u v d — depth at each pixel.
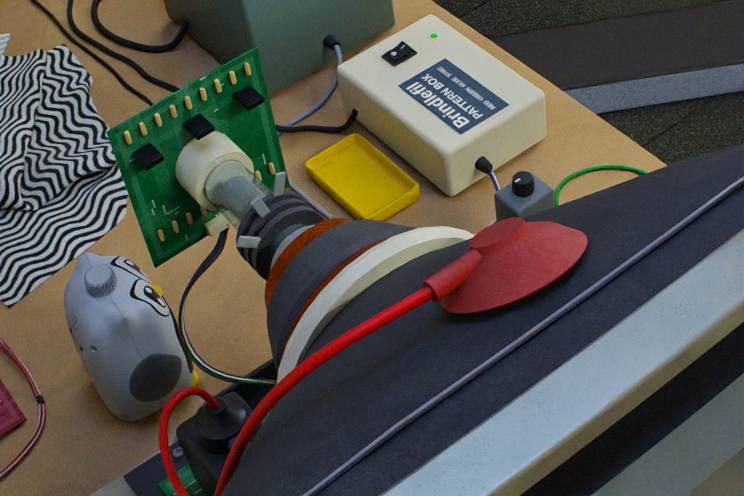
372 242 0.633
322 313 0.602
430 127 1.031
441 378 0.449
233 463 0.512
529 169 1.064
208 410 0.775
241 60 0.742
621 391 0.381
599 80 2.228
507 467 0.369
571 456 0.407
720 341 0.429
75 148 1.148
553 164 1.064
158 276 1.037
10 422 0.946
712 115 2.243
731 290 0.401
